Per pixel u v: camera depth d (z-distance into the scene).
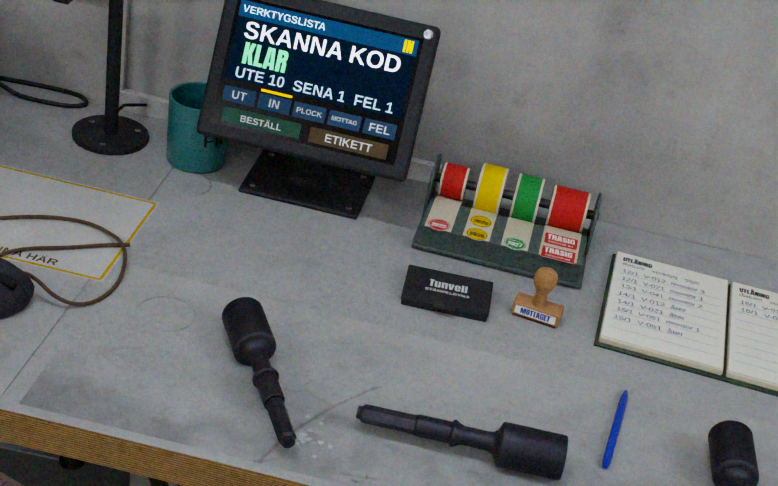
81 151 1.737
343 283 1.578
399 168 1.627
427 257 1.657
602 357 1.536
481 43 1.712
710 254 1.778
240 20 1.634
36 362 1.367
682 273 1.701
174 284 1.521
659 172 1.758
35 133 1.757
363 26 1.622
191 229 1.623
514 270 1.650
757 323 1.630
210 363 1.410
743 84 1.676
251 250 1.606
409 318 1.539
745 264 1.770
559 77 1.716
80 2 1.792
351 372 1.436
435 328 1.531
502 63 1.721
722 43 1.654
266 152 1.804
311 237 1.652
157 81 1.830
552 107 1.739
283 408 1.318
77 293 1.478
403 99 1.621
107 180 1.687
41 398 1.323
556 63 1.707
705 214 1.776
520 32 1.695
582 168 1.776
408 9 1.708
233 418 1.342
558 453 1.316
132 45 1.810
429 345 1.501
